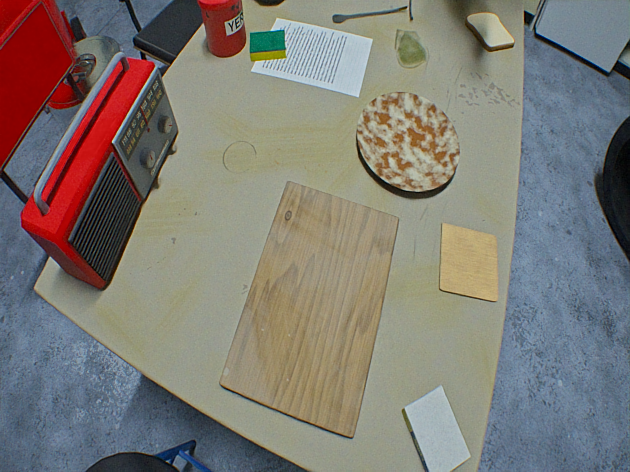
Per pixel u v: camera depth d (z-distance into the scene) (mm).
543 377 1233
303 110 735
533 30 2106
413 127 718
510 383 1228
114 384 1195
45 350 1224
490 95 774
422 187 645
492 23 870
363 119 706
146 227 620
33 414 1120
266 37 794
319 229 608
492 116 747
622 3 1616
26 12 793
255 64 790
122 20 2050
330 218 617
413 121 724
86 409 1149
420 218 639
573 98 1860
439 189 665
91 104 502
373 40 833
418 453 480
